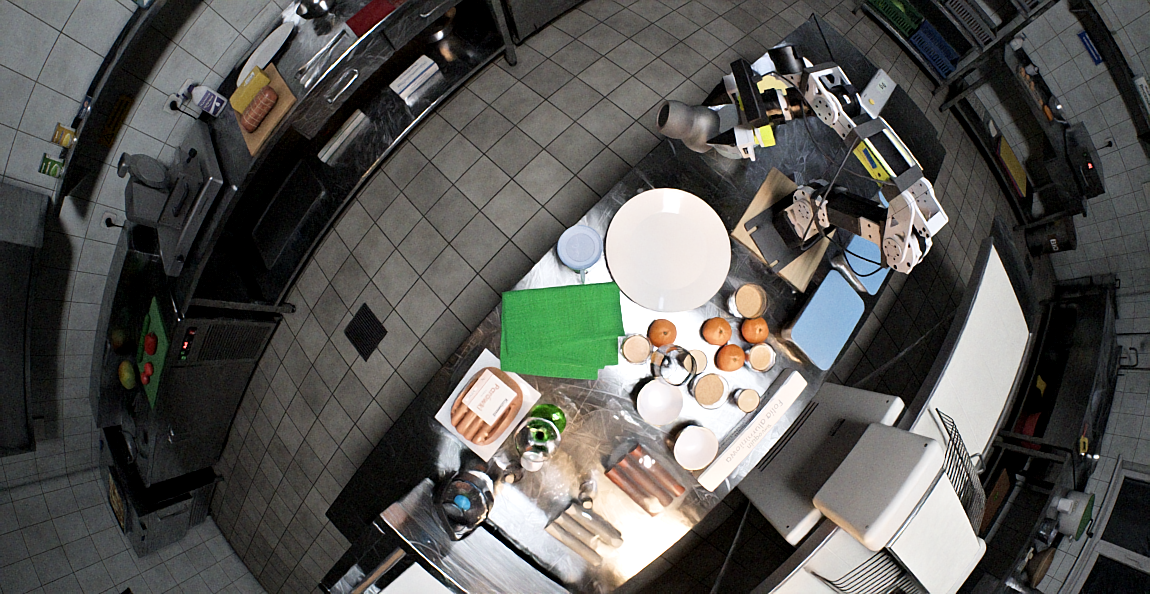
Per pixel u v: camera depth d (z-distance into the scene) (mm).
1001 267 803
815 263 818
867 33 1797
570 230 715
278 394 1642
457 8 1751
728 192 838
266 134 839
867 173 845
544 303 813
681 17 1774
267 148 867
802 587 748
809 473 995
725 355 775
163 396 833
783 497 1010
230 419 1469
